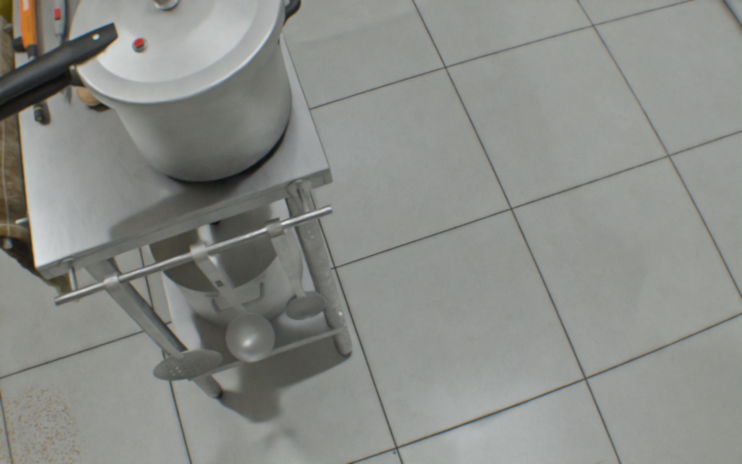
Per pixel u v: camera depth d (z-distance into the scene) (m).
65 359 1.874
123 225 1.015
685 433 1.705
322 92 2.146
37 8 1.195
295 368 1.834
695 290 1.846
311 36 2.230
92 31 0.857
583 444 1.716
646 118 2.052
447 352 1.827
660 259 1.885
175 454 1.764
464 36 2.197
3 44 1.197
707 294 1.839
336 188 2.021
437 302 1.879
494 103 2.097
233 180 1.032
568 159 2.014
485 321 1.852
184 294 1.534
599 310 1.843
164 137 0.915
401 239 1.951
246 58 0.835
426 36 2.204
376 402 1.789
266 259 1.454
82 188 1.043
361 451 1.745
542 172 2.003
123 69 0.840
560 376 1.785
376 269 1.923
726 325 1.803
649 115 2.056
